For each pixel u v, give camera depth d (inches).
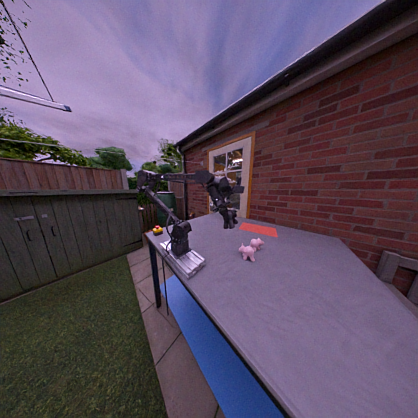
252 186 52.23
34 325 35.69
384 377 8.42
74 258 55.59
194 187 87.79
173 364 27.81
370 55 26.15
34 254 46.48
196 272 18.96
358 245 31.42
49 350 30.18
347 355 9.53
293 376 8.45
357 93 28.24
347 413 7.06
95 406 22.43
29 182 60.42
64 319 37.34
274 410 18.22
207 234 34.80
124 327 35.22
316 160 35.32
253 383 20.75
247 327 11.44
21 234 43.67
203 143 73.17
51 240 49.46
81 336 33.05
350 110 29.36
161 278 54.49
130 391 24.10
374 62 26.02
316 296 14.76
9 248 42.08
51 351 30.00
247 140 51.08
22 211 43.27
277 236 33.26
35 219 45.71
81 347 30.76
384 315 12.55
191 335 27.52
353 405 7.32
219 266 20.44
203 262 20.25
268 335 10.82
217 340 26.63
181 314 32.12
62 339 32.39
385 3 20.30
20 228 43.45
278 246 27.61
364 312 12.85
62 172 68.79
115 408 22.23
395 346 10.08
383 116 26.10
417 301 25.25
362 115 28.14
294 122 38.01
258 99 41.59
